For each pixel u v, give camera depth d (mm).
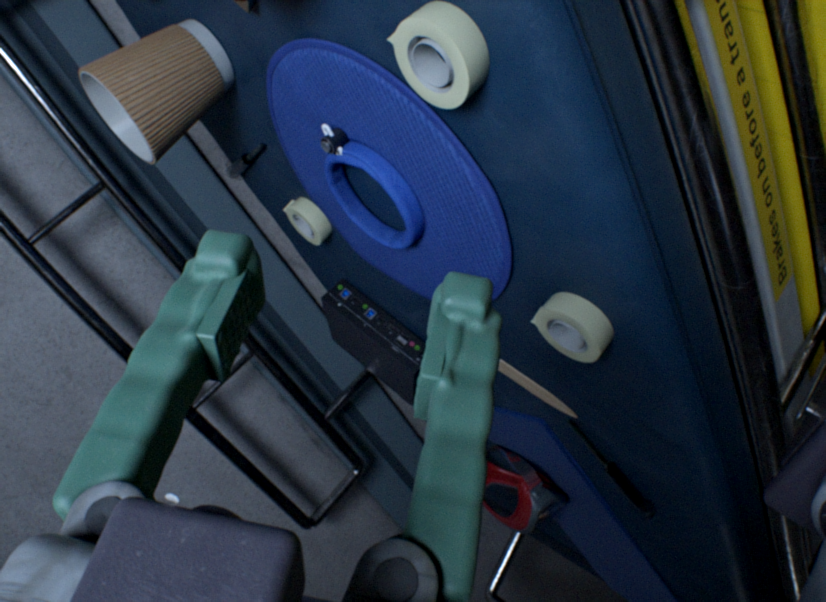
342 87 430
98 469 133
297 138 544
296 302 1000
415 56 336
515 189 387
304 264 1022
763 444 402
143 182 828
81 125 767
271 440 1039
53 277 699
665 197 367
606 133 325
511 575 1518
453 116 378
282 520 1079
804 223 443
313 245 752
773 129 409
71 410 836
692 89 260
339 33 398
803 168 378
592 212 354
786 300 426
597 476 644
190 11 524
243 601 85
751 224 376
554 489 728
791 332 442
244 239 182
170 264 788
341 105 449
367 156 463
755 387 367
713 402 457
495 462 885
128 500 94
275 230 980
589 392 518
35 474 816
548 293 449
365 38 383
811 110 350
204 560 88
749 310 330
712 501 513
